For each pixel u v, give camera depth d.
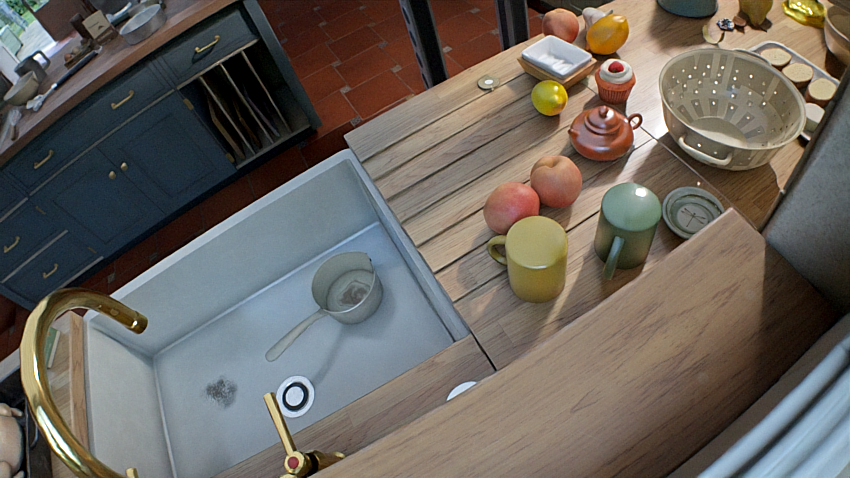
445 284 0.645
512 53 0.897
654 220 0.510
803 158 0.279
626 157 0.686
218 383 0.946
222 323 1.034
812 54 0.702
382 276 0.993
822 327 0.270
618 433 0.280
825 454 0.144
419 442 0.313
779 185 0.582
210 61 1.769
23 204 1.721
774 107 0.590
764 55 0.700
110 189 1.909
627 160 0.683
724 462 0.165
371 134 0.861
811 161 0.248
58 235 1.931
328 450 0.554
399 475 0.303
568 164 0.610
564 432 0.291
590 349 0.318
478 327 0.597
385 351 0.895
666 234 0.595
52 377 0.743
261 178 2.284
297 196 0.914
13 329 2.236
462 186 0.738
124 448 0.754
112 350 0.891
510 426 0.303
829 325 0.269
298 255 1.036
